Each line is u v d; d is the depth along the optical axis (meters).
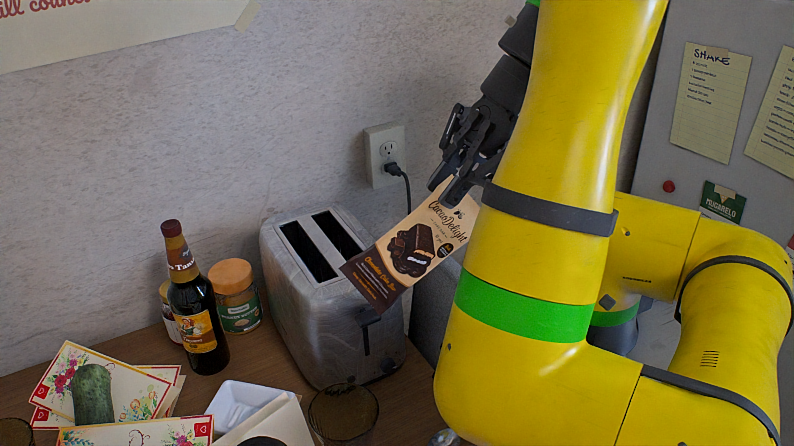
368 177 1.146
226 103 0.955
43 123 0.840
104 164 0.909
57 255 0.941
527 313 0.495
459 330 0.533
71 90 0.837
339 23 0.981
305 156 1.073
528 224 0.492
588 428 0.474
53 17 0.781
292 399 0.790
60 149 0.868
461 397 0.527
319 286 0.837
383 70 1.064
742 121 1.198
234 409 0.875
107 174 0.918
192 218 1.024
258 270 1.144
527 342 0.499
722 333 0.587
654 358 0.935
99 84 0.851
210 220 1.043
